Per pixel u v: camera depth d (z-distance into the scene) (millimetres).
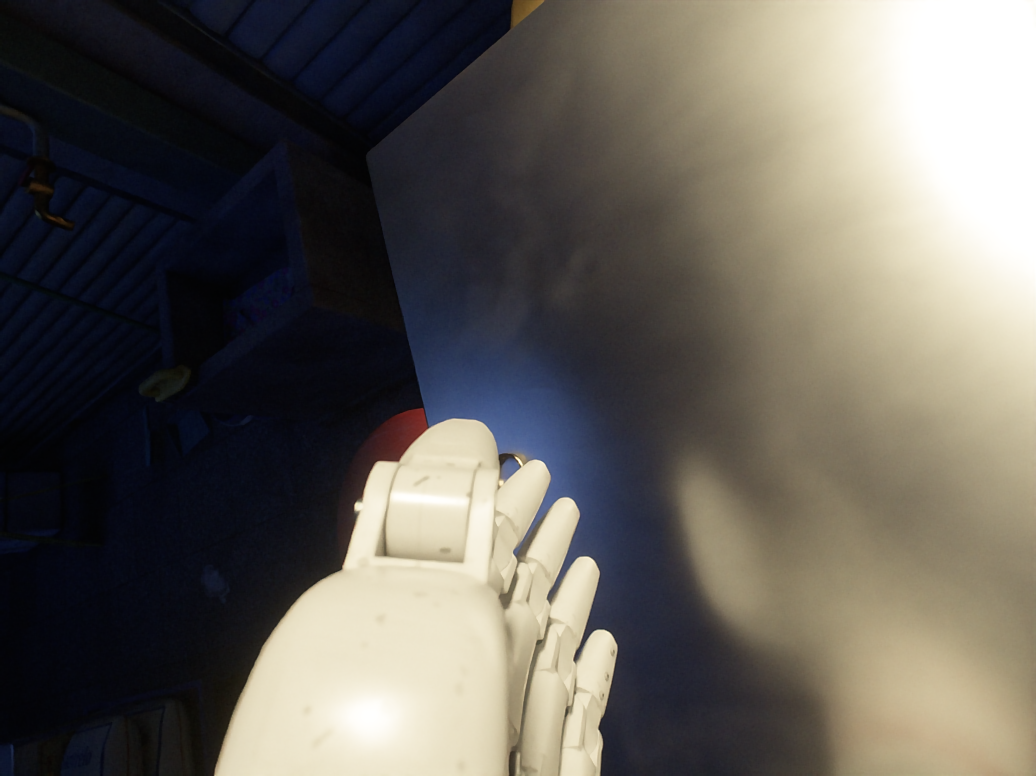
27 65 1034
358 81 1462
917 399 175
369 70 1441
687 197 225
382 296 1308
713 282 215
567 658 148
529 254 265
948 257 175
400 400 1643
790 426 194
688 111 229
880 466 179
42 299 1938
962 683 161
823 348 192
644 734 209
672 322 222
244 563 1974
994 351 166
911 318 179
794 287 199
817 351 193
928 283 177
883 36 193
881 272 185
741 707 192
